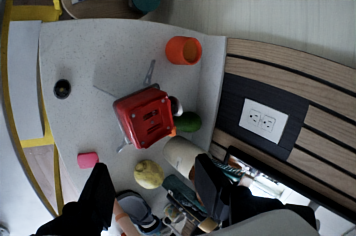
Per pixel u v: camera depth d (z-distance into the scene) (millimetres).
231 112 363
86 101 227
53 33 139
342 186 126
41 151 723
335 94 143
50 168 801
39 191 187
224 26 330
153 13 552
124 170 342
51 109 182
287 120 261
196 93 417
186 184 556
